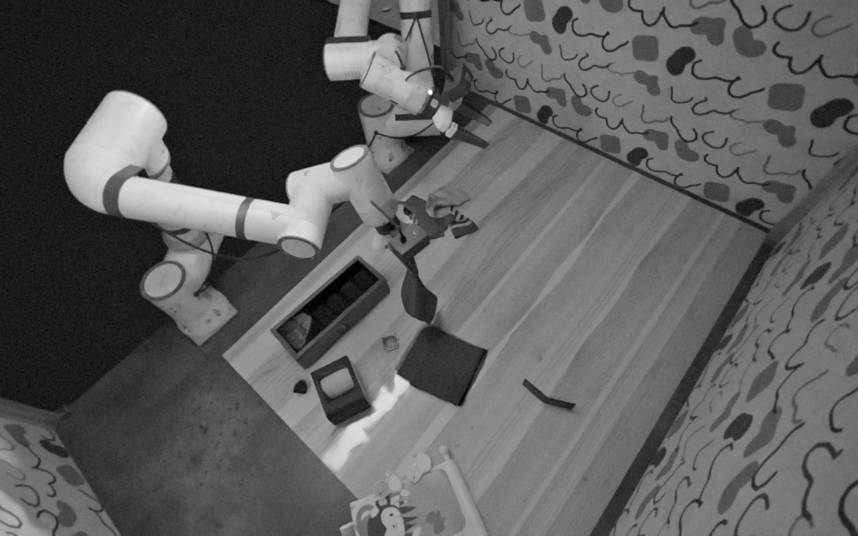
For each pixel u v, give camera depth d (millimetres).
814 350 621
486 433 1082
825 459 445
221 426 1155
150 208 794
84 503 1038
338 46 1019
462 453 1064
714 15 1016
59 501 975
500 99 1651
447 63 1666
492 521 987
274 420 1150
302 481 1068
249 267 1402
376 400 1149
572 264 1295
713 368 1037
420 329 1229
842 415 466
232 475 1091
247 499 1060
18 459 983
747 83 1067
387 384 1168
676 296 1213
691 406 1003
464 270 1320
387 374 1181
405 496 1021
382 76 933
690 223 1326
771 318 882
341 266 1369
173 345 1288
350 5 1086
